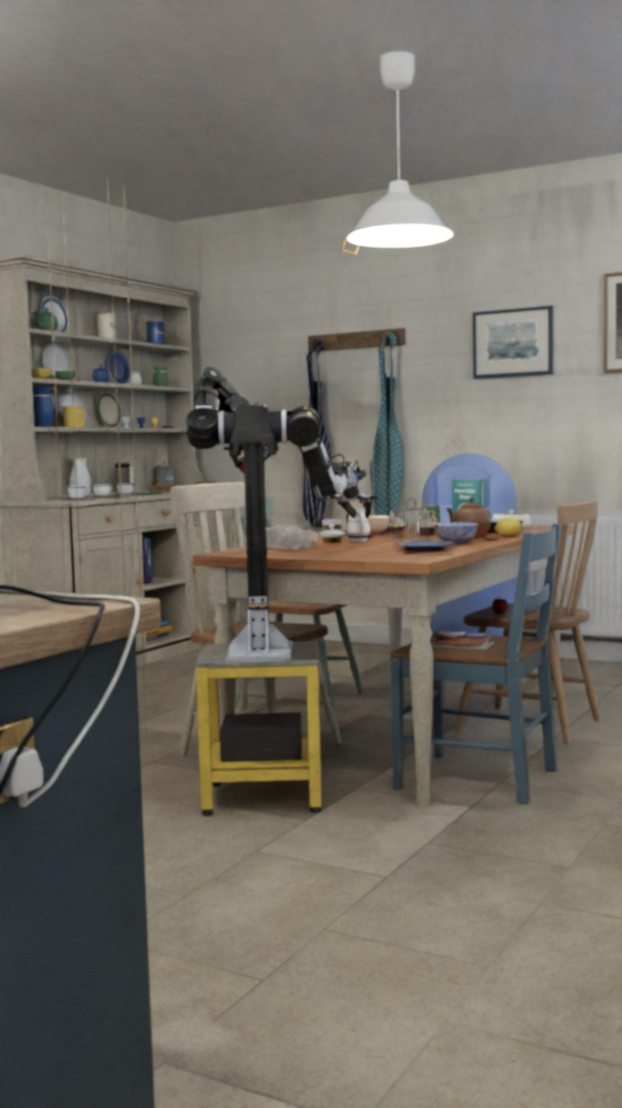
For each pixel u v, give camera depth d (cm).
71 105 423.2
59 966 128.0
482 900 259.2
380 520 415.7
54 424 557.2
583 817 315.1
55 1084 128.0
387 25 350.4
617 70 397.8
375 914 252.8
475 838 300.3
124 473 565.5
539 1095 181.1
